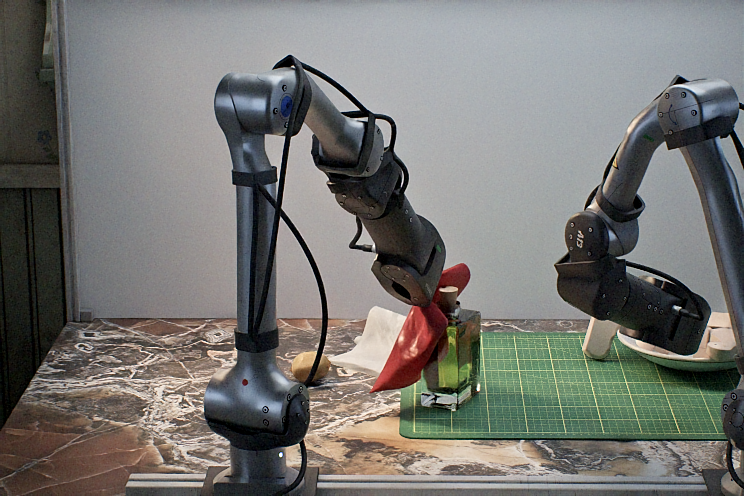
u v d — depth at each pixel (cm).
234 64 286.7
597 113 286.9
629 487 219.6
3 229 317.9
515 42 284.4
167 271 295.8
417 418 252.8
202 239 294.2
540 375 269.4
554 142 288.4
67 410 257.5
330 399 261.1
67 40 285.9
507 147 288.8
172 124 289.5
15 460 239.9
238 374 213.7
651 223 291.3
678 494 219.1
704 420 251.3
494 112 287.4
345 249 293.9
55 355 280.5
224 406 214.3
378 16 284.1
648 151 220.6
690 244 292.0
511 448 242.8
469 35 284.4
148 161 291.2
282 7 284.1
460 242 293.0
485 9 283.3
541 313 295.7
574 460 238.6
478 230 292.4
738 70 284.5
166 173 291.6
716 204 212.3
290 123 204.6
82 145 290.8
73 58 287.2
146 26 285.6
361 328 292.2
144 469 236.6
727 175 212.3
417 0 283.2
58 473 235.6
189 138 290.0
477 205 291.4
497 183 290.3
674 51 284.0
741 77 284.8
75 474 235.2
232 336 288.8
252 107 204.3
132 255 295.3
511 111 287.3
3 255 319.1
